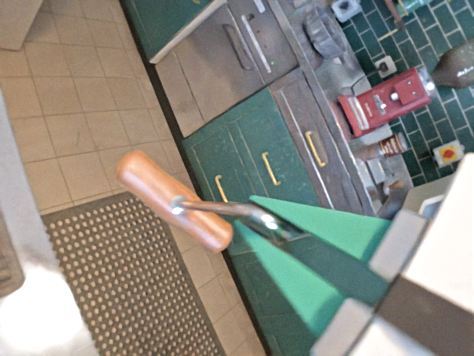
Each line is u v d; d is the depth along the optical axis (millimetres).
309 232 129
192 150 1653
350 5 1528
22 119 1195
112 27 1747
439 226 71
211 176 1621
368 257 98
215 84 1538
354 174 1193
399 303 68
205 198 1670
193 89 1624
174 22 1555
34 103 1255
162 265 1462
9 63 1217
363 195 1188
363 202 1193
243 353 1631
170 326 1372
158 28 1627
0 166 304
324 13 1397
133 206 1467
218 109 1559
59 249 1139
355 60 1636
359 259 102
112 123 1535
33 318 280
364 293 1265
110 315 1192
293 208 135
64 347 290
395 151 1523
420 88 1148
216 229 239
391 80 1253
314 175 1293
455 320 56
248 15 1346
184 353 1368
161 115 1807
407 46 1471
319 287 106
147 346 1262
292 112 1296
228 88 1499
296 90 1265
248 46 1405
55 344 285
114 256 1309
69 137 1335
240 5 1365
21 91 1225
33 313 281
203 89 1587
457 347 53
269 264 129
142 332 1264
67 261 1146
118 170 215
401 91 1192
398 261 87
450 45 1353
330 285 106
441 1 1329
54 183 1219
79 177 1312
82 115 1420
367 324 85
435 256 69
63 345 290
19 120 1184
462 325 55
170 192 224
